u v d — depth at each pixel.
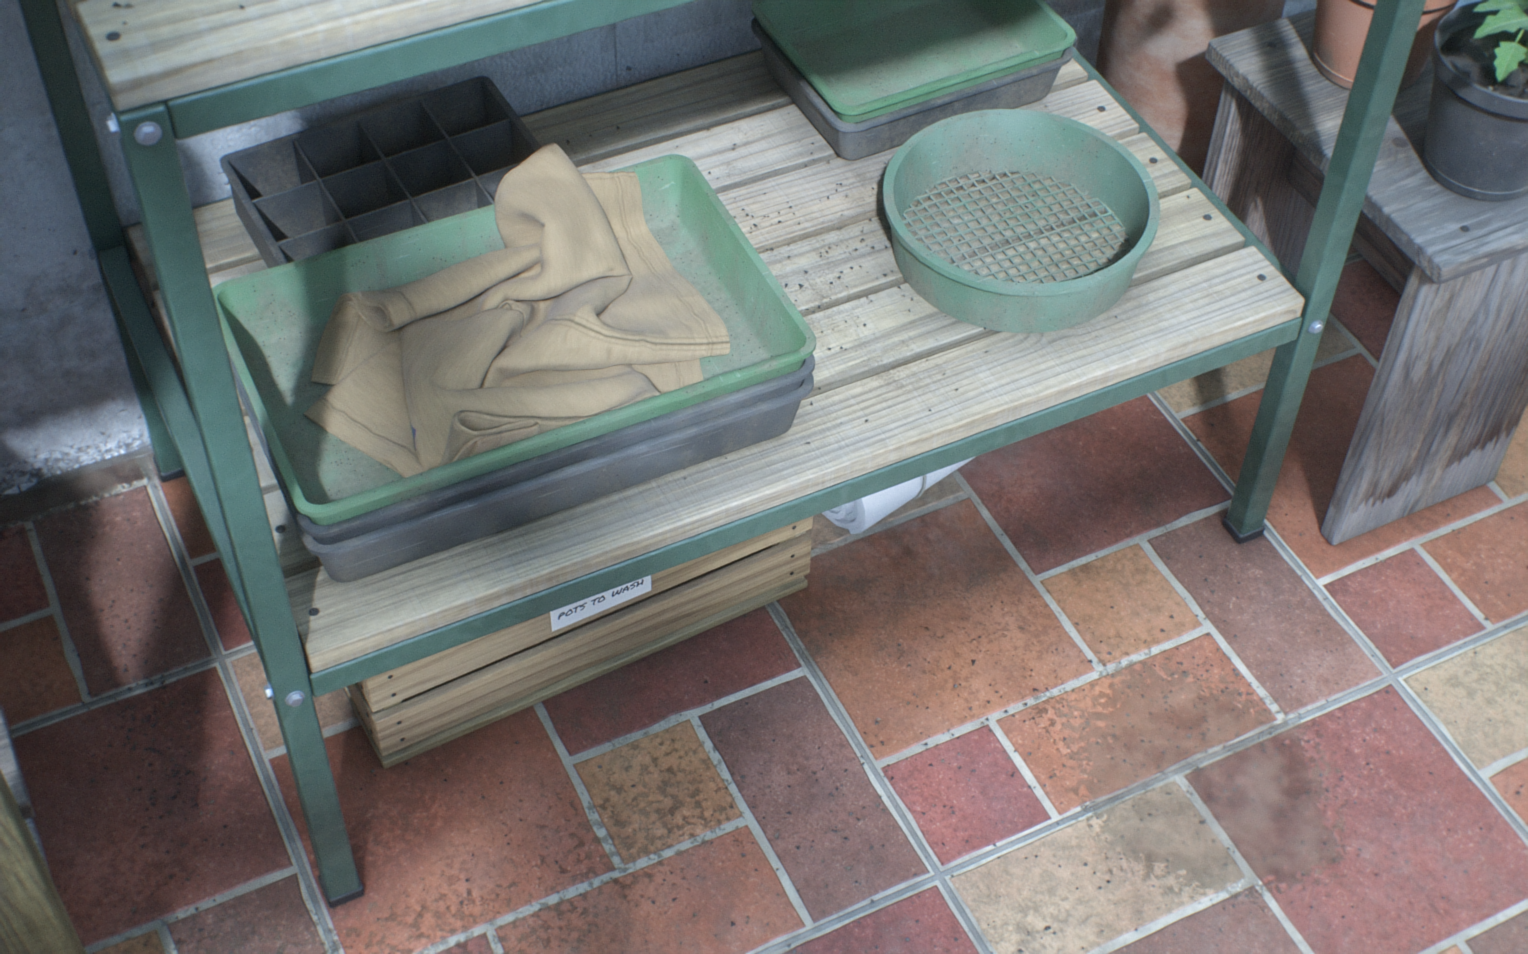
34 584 1.770
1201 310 1.607
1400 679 1.746
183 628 1.743
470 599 1.394
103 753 1.657
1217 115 1.786
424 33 1.056
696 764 1.666
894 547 1.827
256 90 1.030
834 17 1.796
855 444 1.500
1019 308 1.558
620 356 1.446
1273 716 1.715
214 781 1.642
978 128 1.680
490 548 1.424
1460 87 1.537
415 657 1.407
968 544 1.831
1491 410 1.801
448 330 1.454
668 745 1.678
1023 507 1.863
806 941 1.563
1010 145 1.695
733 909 1.578
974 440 1.538
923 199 1.697
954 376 1.550
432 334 1.449
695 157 1.714
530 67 1.776
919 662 1.742
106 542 1.804
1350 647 1.766
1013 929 1.574
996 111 1.678
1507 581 1.821
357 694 1.634
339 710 1.691
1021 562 1.821
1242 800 1.656
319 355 1.480
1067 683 1.733
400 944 1.550
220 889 1.577
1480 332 1.695
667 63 1.845
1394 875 1.616
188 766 1.651
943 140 1.672
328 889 1.552
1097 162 1.672
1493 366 1.746
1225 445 1.922
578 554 1.422
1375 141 1.507
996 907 1.586
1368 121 1.485
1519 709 1.727
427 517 1.368
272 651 1.330
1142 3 1.847
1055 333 1.584
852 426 1.512
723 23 1.843
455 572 1.408
